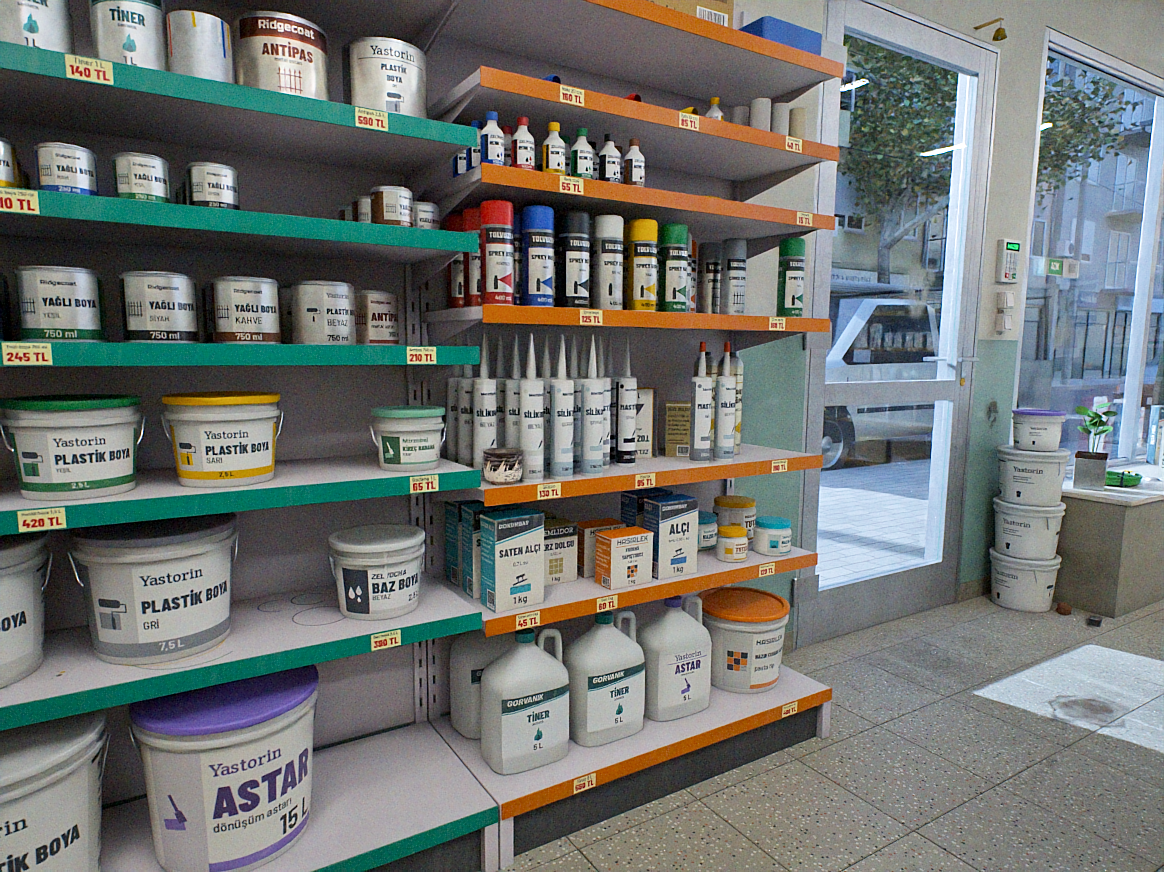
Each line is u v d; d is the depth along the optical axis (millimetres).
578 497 1993
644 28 1592
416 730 1765
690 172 2039
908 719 2122
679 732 1765
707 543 2031
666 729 1779
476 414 1551
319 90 1308
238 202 1207
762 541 1988
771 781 1811
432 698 1813
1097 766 1893
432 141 1358
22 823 1098
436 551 1774
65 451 1125
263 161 1494
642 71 1838
